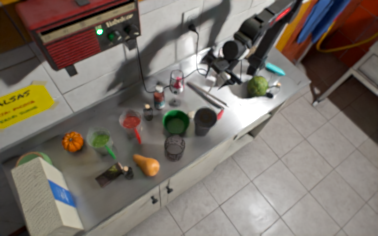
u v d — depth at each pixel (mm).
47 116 923
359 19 2307
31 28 522
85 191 935
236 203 1859
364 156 2142
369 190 2002
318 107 2342
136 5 637
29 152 923
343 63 2642
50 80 799
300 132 2196
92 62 850
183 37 1054
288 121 2241
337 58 2669
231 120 1137
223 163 1997
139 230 1713
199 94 1187
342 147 2164
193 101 1166
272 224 1814
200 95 1185
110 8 588
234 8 1113
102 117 1085
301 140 2159
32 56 695
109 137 989
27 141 938
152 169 938
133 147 1034
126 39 709
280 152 2088
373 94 2478
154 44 976
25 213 704
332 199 1939
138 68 1036
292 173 2012
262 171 1995
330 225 1846
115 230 1266
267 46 1075
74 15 555
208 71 960
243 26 809
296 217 1850
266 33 1046
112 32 653
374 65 1771
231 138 1230
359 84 2523
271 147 2102
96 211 906
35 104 837
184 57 1183
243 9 1164
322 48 2720
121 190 949
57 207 718
